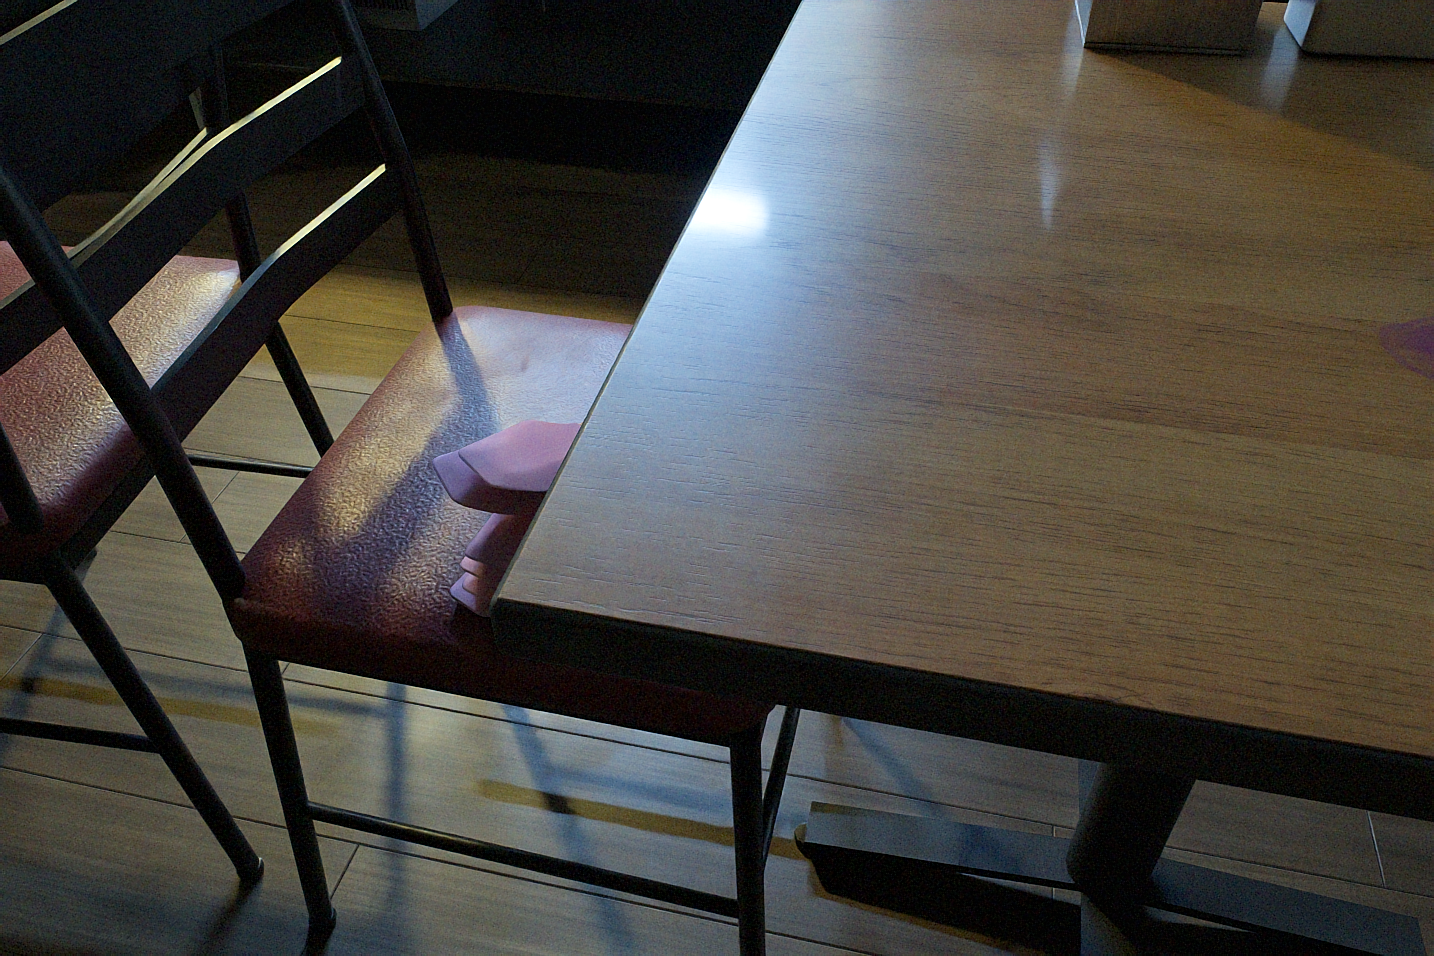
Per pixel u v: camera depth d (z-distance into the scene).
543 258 2.068
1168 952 1.071
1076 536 0.440
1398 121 0.729
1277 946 1.075
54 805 1.204
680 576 0.426
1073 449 0.481
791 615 0.410
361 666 0.769
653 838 1.168
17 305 0.791
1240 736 0.372
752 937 0.898
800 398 0.510
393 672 0.765
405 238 2.129
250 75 2.747
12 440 0.904
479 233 2.141
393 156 0.946
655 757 1.243
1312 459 0.474
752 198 0.656
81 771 1.236
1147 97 0.762
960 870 1.106
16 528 0.844
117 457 0.919
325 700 1.306
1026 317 0.558
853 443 0.485
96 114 0.677
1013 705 0.386
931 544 0.438
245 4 0.795
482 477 0.698
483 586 0.742
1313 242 0.612
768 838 0.895
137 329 1.025
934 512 0.451
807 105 0.757
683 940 1.085
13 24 0.709
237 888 1.130
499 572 0.729
